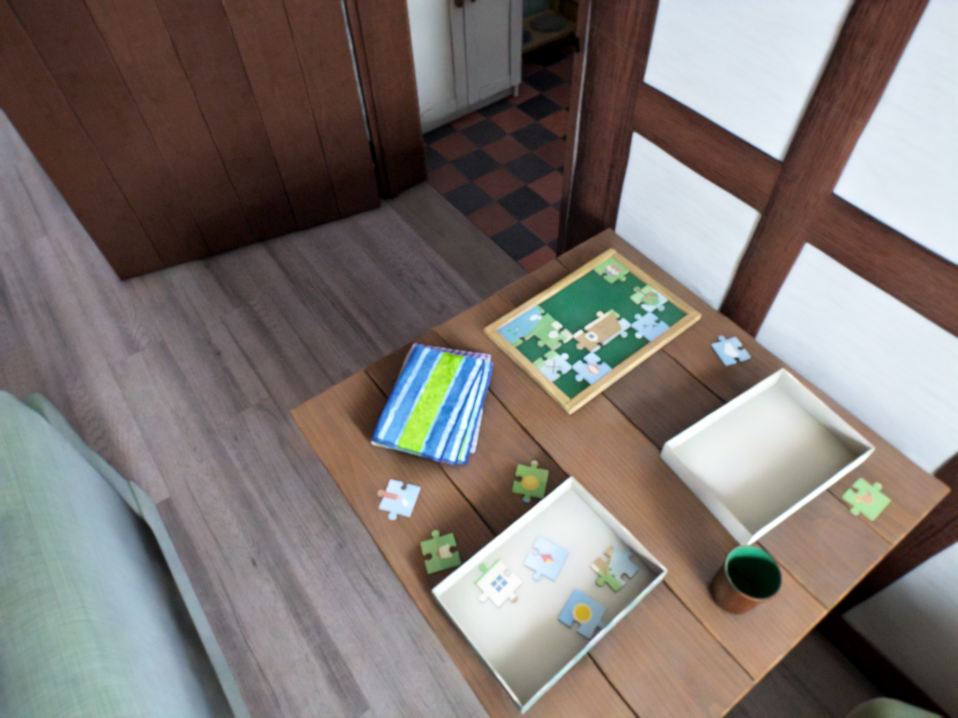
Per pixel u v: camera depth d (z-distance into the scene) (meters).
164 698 0.913
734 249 1.167
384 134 2.343
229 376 2.079
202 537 1.755
